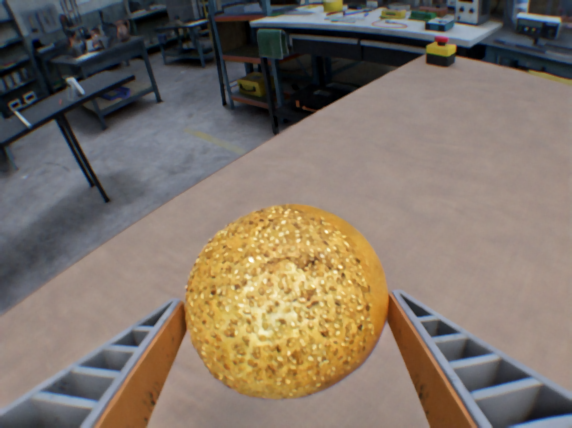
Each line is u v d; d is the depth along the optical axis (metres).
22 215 2.221
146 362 0.087
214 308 0.104
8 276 1.700
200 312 0.106
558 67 0.998
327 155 0.575
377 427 0.243
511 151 0.522
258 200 0.502
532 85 0.749
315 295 0.103
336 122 0.669
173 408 0.274
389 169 0.521
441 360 0.077
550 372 0.243
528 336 0.276
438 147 0.555
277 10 2.287
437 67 0.886
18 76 4.540
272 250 0.110
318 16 1.899
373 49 1.599
